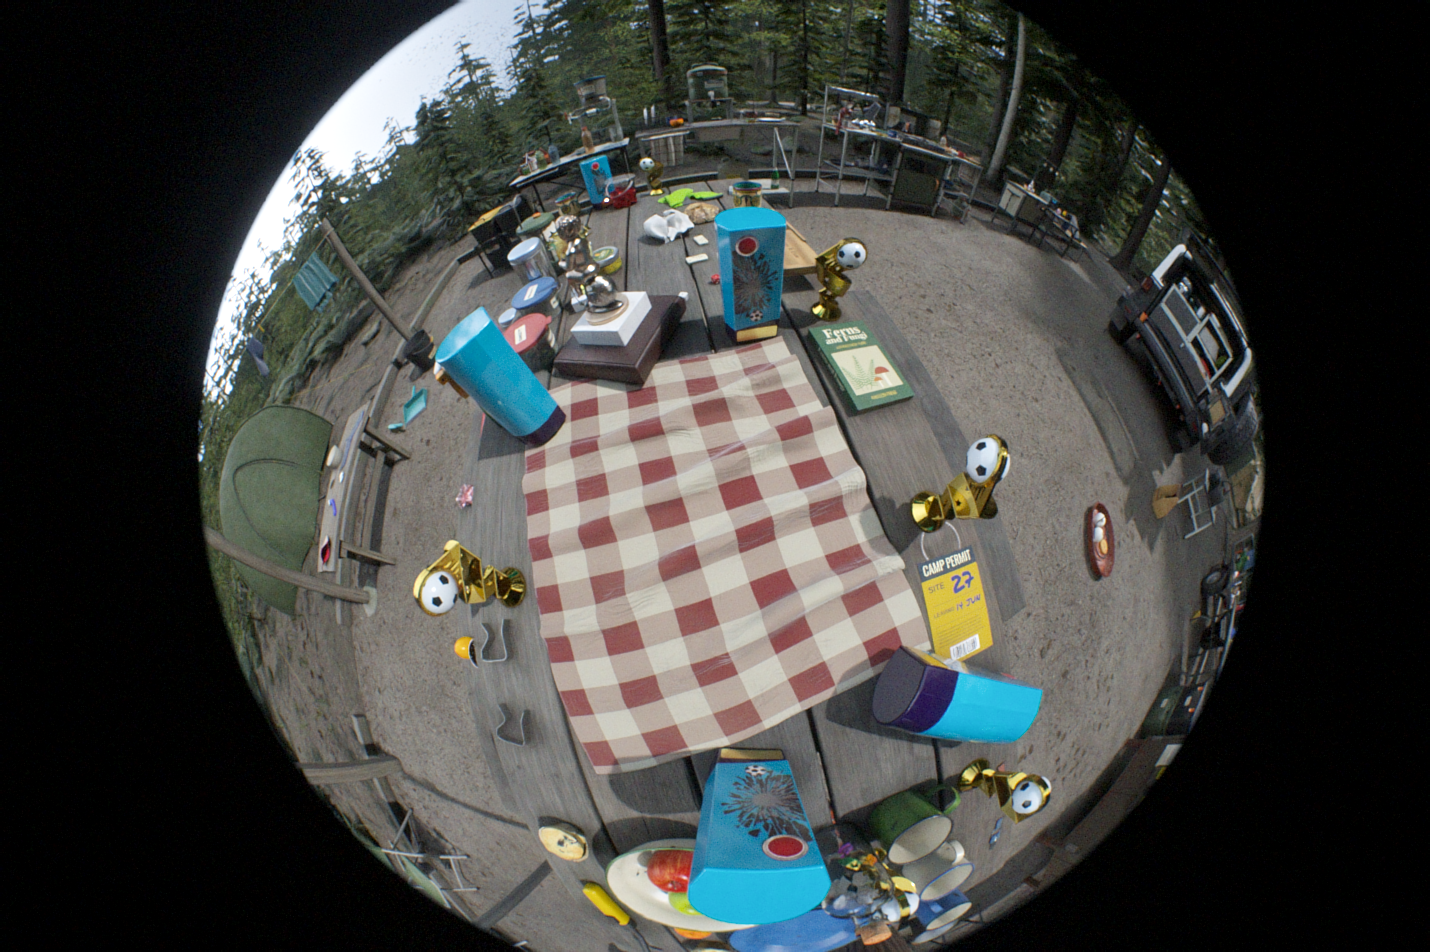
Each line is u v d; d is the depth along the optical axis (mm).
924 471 400
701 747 266
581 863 153
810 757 255
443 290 2283
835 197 2487
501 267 2227
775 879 71
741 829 121
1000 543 628
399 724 630
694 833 204
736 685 300
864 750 251
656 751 262
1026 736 609
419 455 1337
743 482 404
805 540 369
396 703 691
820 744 263
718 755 243
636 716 283
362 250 1676
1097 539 886
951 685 205
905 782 219
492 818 497
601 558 367
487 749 428
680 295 552
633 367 435
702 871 76
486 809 519
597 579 356
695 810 223
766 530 364
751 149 3322
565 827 182
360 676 690
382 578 1005
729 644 310
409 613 942
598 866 155
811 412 444
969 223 2510
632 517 378
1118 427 1236
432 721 704
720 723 280
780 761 229
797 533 373
